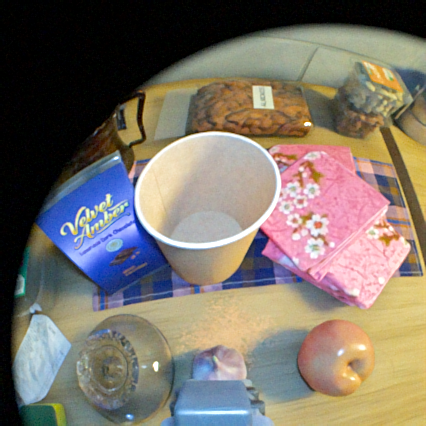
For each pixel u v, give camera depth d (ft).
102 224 0.501
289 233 0.926
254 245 1.034
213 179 0.782
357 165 1.290
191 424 0.313
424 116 1.298
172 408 0.531
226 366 0.843
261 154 0.645
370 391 1.177
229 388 0.395
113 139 0.614
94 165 0.344
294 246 0.927
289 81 1.210
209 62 0.890
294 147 1.080
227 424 0.331
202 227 0.940
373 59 1.082
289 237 0.926
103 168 0.360
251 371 1.003
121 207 0.503
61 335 0.707
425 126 1.367
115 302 0.818
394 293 1.276
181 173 0.674
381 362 1.211
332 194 0.944
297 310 1.092
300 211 0.932
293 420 1.042
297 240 0.929
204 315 0.956
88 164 0.576
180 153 0.589
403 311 1.285
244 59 0.953
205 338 0.948
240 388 0.400
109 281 0.721
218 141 0.616
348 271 1.038
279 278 1.071
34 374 0.629
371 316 1.215
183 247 0.546
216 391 0.377
